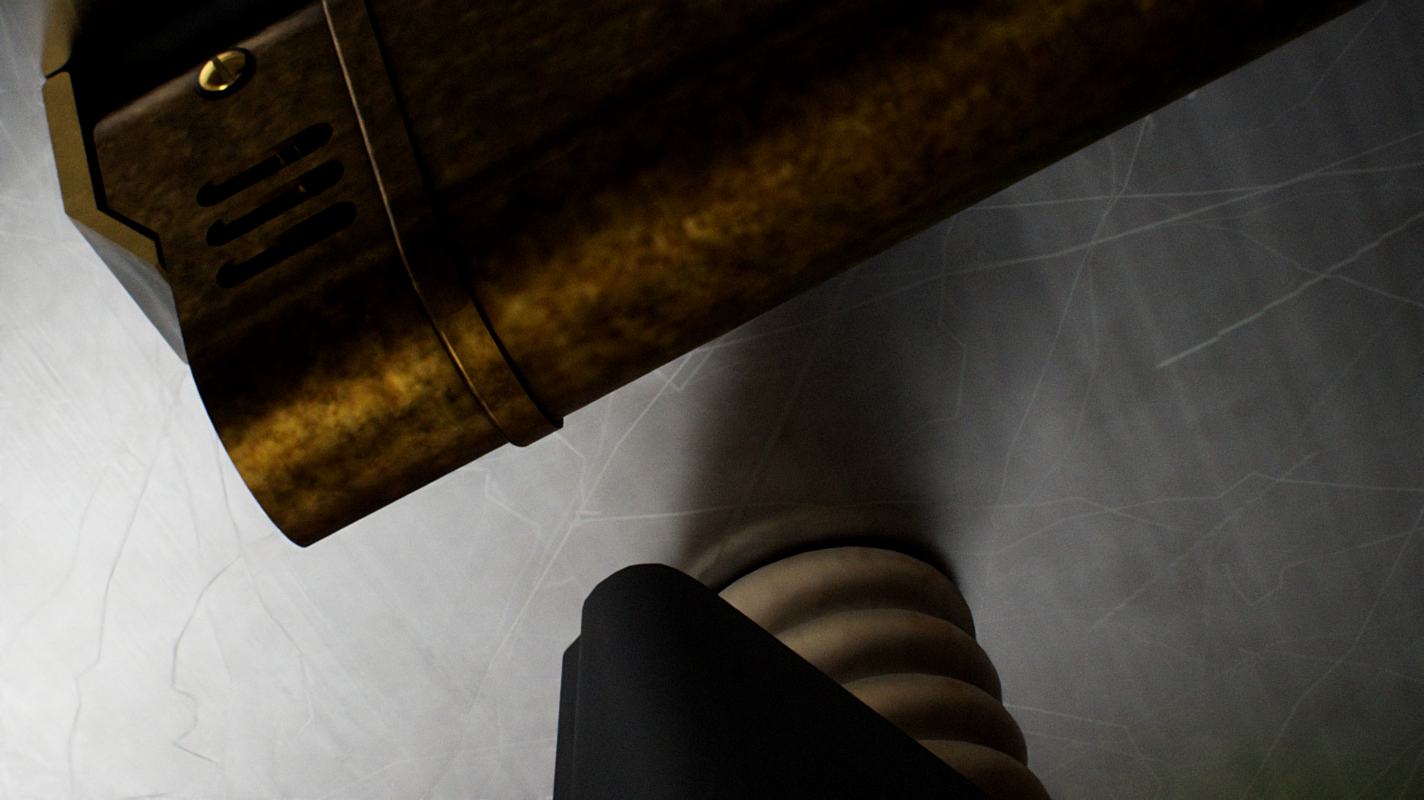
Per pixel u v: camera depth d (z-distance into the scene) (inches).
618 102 6.07
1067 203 7.78
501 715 8.43
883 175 5.96
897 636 8.10
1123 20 5.89
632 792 2.68
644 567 3.11
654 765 2.68
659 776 2.65
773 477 8.12
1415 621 9.08
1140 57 5.93
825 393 7.98
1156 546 8.62
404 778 8.49
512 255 5.99
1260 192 7.91
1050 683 8.87
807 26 6.00
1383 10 7.63
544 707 8.45
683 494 8.08
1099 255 7.91
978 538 8.44
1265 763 9.32
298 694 8.20
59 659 7.93
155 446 7.58
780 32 6.02
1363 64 7.73
